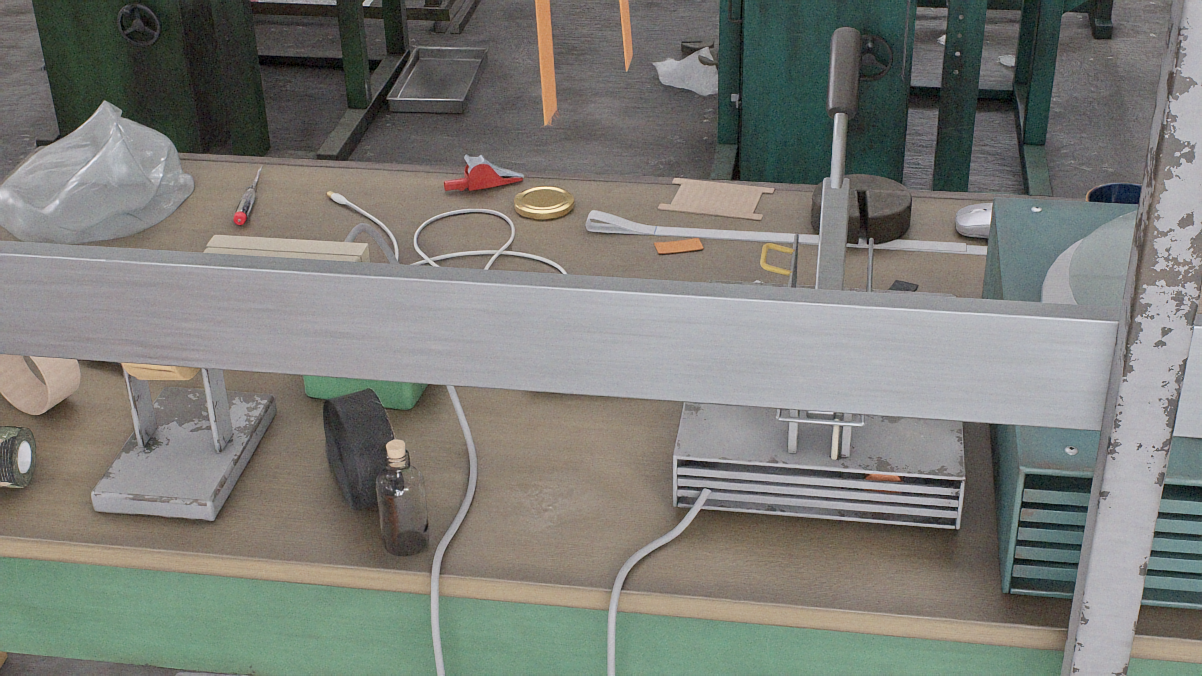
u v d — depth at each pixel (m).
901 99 3.468
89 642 1.479
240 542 1.386
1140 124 3.953
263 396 1.535
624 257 1.793
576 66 4.338
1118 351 1.086
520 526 1.396
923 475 1.347
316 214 1.896
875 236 1.796
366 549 1.374
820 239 1.428
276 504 1.430
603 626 1.373
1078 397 1.130
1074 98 4.092
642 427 1.517
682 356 1.163
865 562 1.346
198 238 1.852
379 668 1.439
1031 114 3.714
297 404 1.562
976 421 1.153
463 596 1.353
